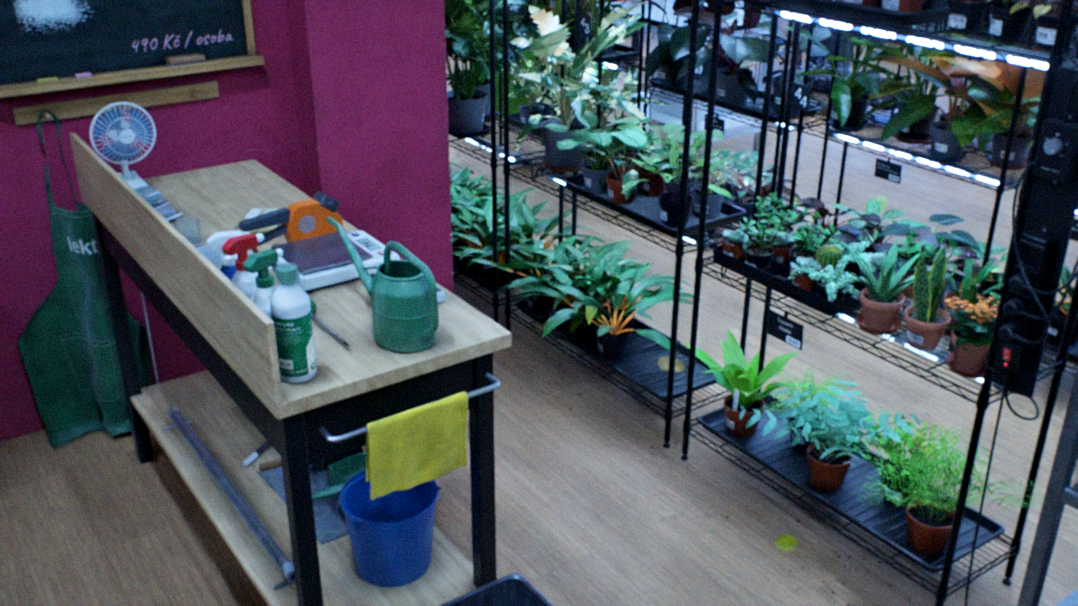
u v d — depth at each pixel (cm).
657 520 298.5
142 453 321.4
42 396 331.2
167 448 287.5
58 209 312.5
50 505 303.6
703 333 405.4
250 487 271.2
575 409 353.5
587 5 526.1
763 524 297.0
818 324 413.0
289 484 195.0
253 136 346.6
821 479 286.8
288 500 198.1
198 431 295.5
